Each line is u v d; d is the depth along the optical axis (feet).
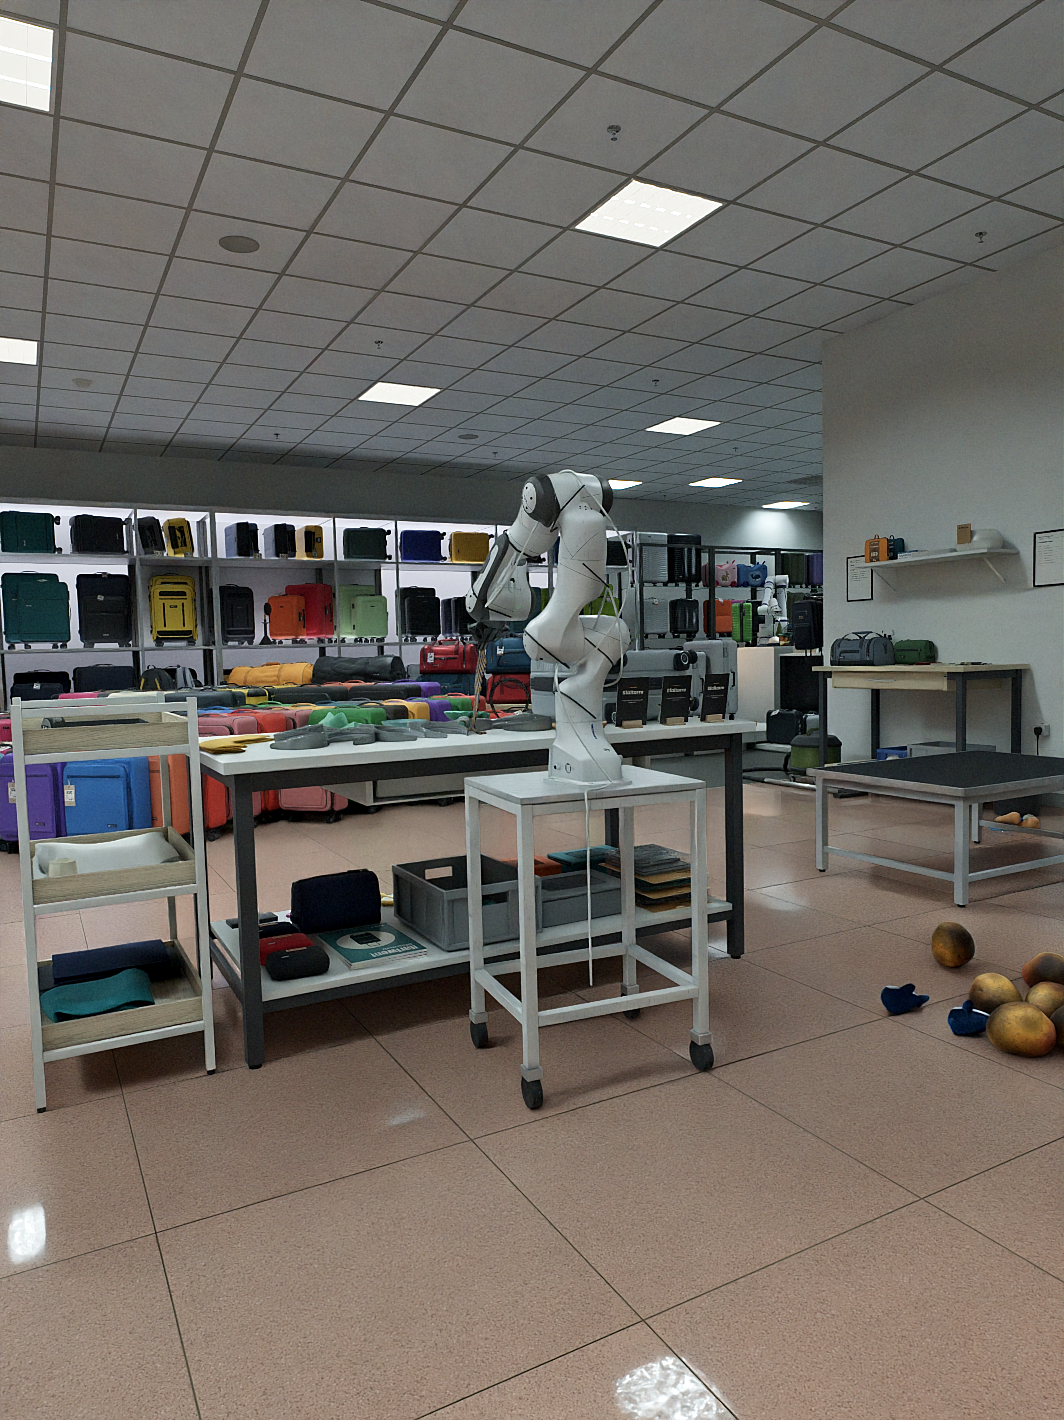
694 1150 6.054
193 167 13.893
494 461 35.693
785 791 20.909
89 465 32.210
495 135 13.252
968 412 19.306
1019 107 12.904
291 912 9.120
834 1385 4.102
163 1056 7.718
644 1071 7.207
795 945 10.142
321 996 7.671
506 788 6.948
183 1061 7.611
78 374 23.640
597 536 6.856
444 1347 4.389
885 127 13.315
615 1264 4.950
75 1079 7.333
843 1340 4.366
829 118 13.049
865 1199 5.470
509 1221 5.350
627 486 41.857
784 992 8.774
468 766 8.199
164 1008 7.223
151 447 31.856
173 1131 6.479
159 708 7.049
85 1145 6.322
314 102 12.350
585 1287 4.777
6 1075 7.438
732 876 9.673
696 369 24.619
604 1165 5.905
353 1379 4.209
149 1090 7.110
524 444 32.923
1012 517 18.588
